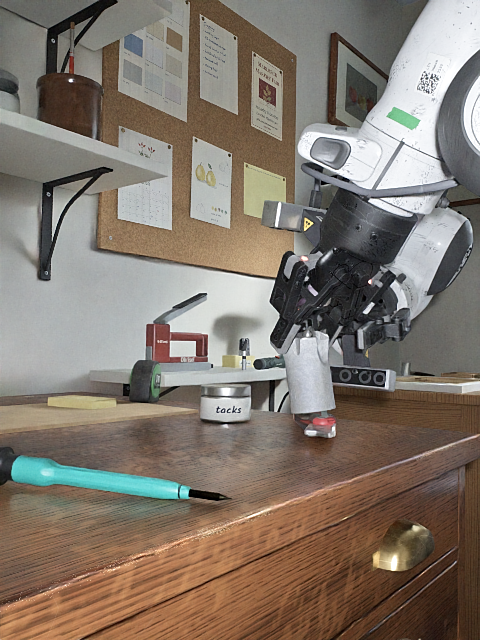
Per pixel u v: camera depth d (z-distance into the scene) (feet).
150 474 1.448
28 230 3.609
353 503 1.436
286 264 1.707
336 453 1.772
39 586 0.779
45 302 3.695
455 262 2.499
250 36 5.308
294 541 1.237
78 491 1.273
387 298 2.321
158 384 3.116
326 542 1.424
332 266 1.739
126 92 4.160
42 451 1.722
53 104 3.192
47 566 0.849
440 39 1.414
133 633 0.951
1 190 3.475
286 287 1.724
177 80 4.563
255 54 5.344
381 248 1.666
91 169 3.373
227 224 5.011
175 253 4.534
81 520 1.068
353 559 1.529
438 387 5.125
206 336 4.118
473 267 7.300
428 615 1.920
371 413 5.524
